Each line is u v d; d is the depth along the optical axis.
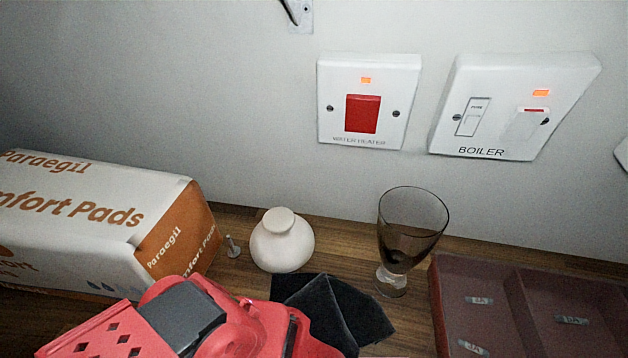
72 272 0.307
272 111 0.334
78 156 0.455
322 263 0.399
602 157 0.307
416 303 0.363
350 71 0.260
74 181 0.326
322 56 0.267
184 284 0.165
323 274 0.356
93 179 0.328
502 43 0.252
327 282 0.348
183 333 0.145
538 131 0.271
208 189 0.457
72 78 0.359
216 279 0.388
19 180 0.328
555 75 0.239
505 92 0.252
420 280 0.382
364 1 0.247
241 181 0.429
